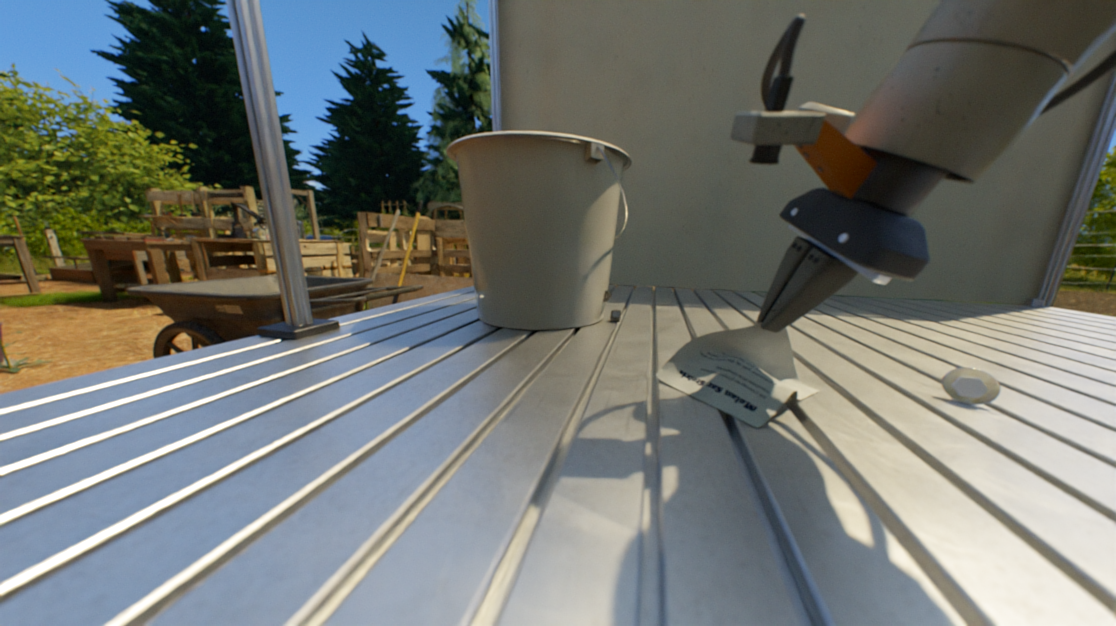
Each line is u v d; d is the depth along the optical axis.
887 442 0.217
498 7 0.921
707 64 0.844
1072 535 0.148
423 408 0.248
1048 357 0.403
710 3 0.816
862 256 0.189
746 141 0.190
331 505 0.155
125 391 0.261
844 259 0.216
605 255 0.494
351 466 0.189
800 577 0.132
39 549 0.130
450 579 0.123
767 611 0.114
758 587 0.122
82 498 0.156
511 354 0.368
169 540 0.135
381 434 0.212
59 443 0.195
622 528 0.146
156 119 12.902
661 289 0.934
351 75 16.798
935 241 0.833
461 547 0.135
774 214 0.891
